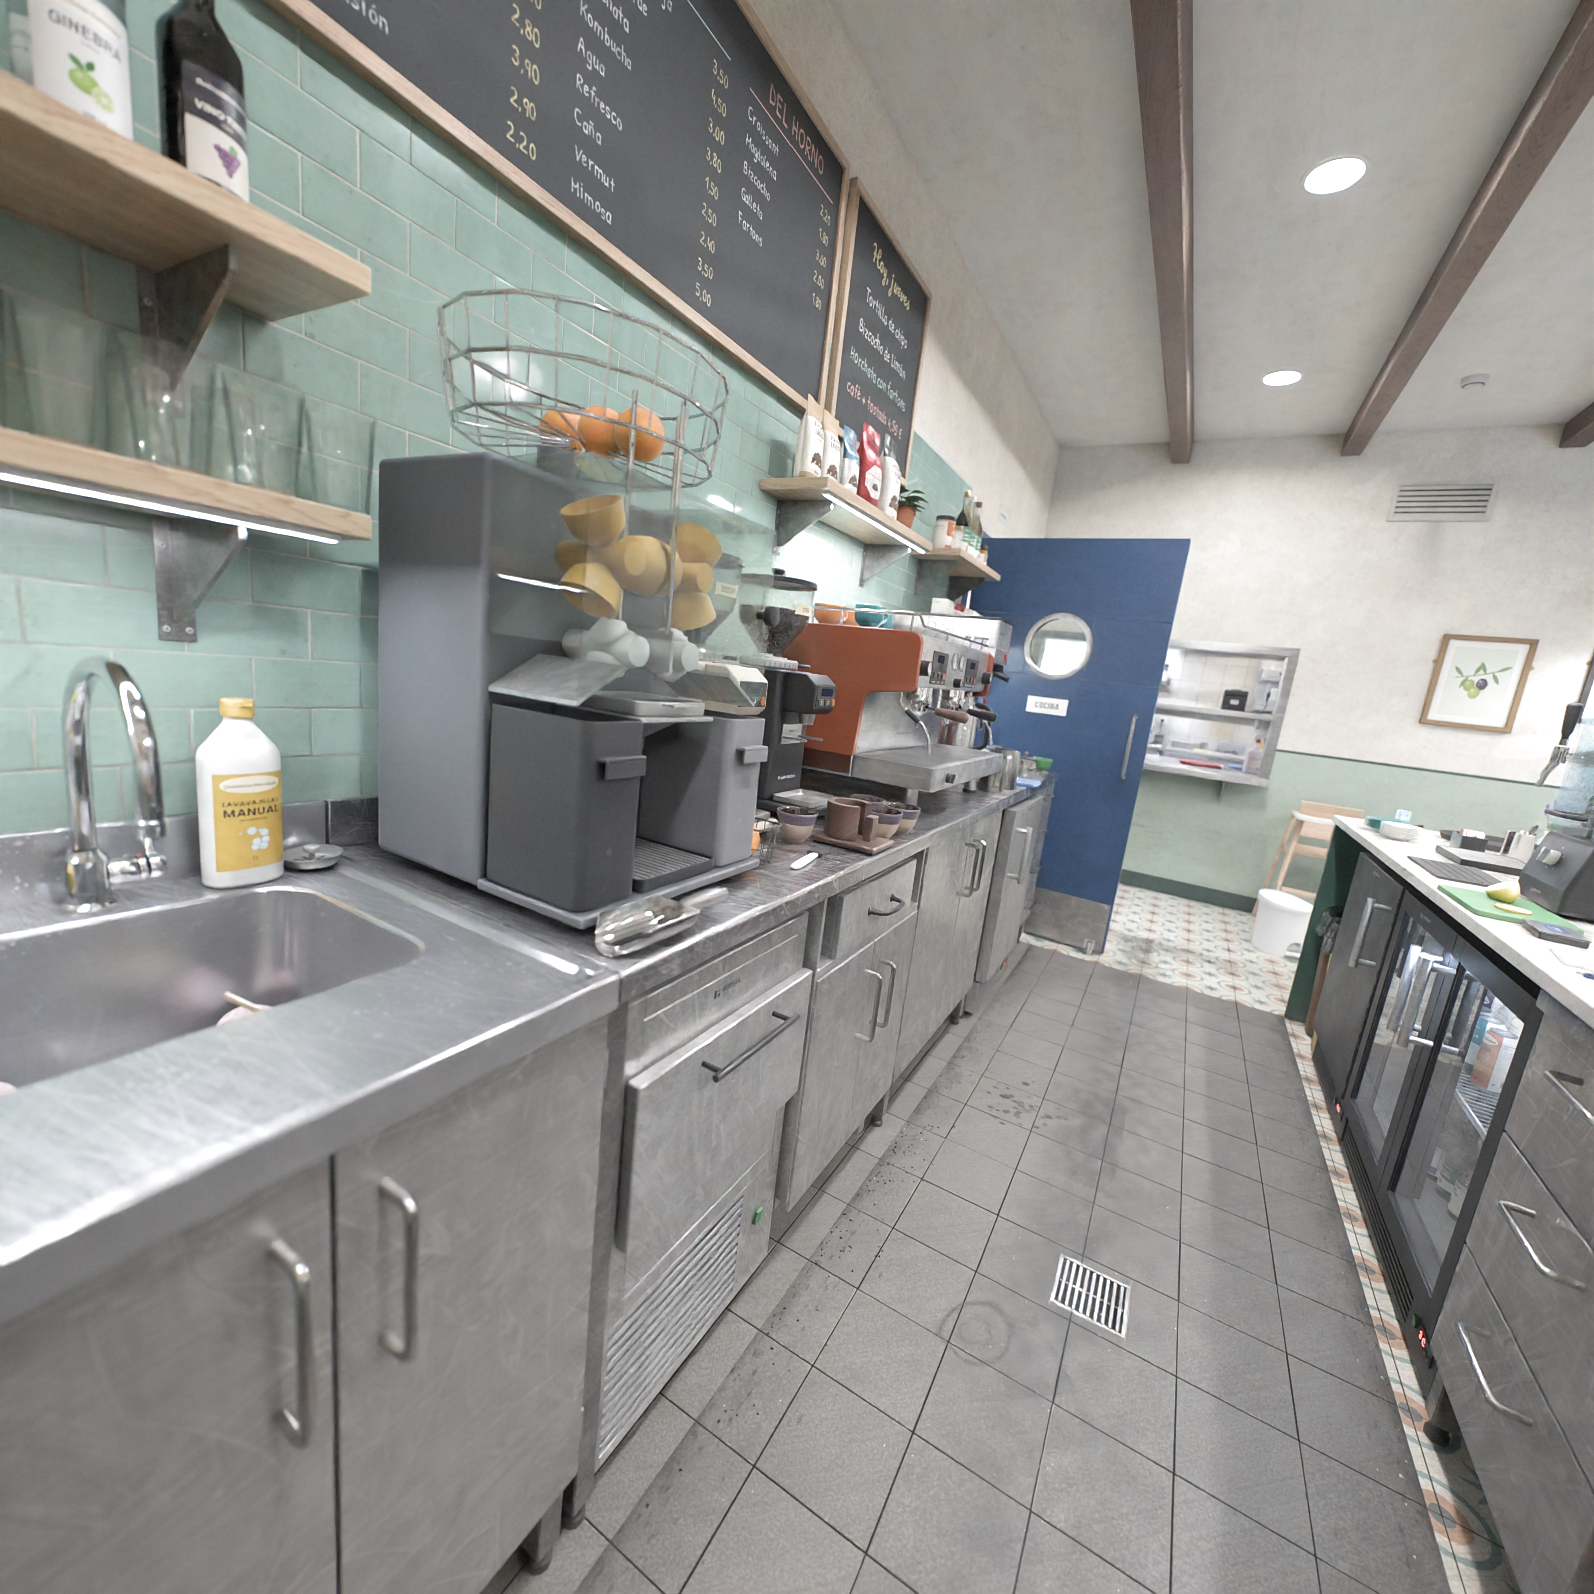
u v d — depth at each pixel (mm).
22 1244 398
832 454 2004
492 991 751
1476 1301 1185
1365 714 4214
